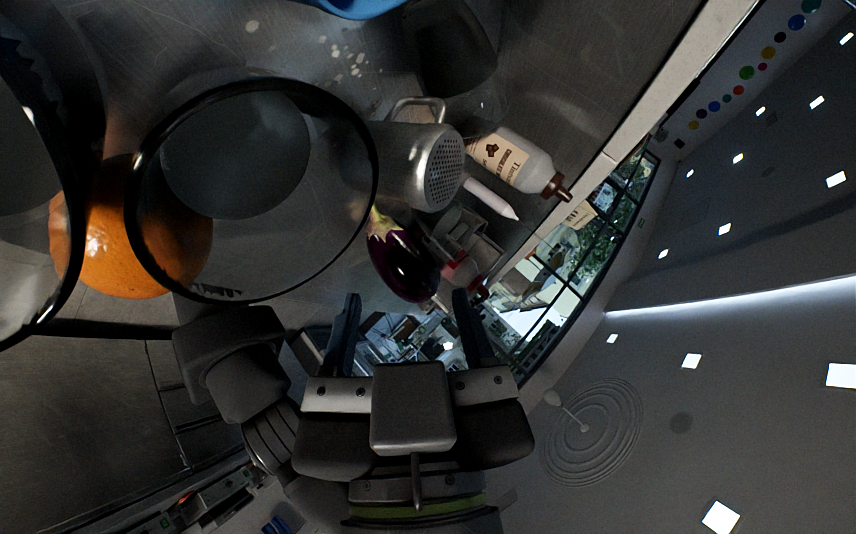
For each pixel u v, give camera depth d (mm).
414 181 134
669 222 3005
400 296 304
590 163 248
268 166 87
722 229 1646
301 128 87
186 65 62
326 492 219
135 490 254
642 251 3367
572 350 3115
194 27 53
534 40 180
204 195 70
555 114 241
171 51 52
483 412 87
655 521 582
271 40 84
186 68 63
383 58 144
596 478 1188
